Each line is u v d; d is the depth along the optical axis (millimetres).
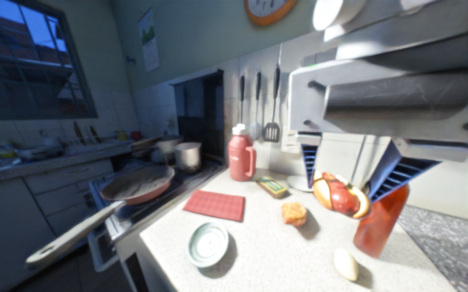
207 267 226
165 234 290
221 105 693
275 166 591
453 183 315
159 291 446
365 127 92
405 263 227
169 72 914
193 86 788
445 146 75
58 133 1025
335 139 433
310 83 97
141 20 950
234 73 599
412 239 274
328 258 237
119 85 1323
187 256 244
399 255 240
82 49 1079
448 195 324
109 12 1189
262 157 620
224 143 749
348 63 80
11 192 650
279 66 480
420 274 211
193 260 219
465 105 57
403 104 68
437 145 77
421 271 215
